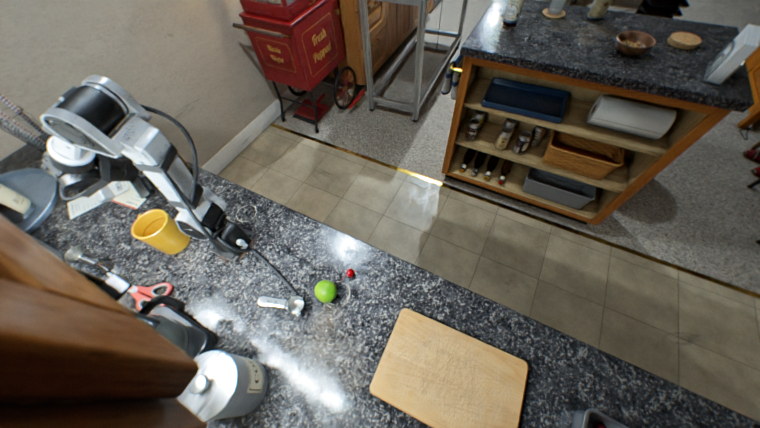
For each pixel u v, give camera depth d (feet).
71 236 2.626
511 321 1.998
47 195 2.910
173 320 2.000
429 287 2.164
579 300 4.928
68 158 1.610
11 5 3.532
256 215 2.625
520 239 5.617
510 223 5.823
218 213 2.159
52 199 2.799
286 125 7.921
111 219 2.704
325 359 1.940
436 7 11.207
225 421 1.785
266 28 5.837
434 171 6.696
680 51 3.587
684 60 3.483
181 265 2.395
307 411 1.787
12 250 0.497
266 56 6.469
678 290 4.917
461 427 1.655
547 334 1.939
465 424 1.661
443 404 1.720
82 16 4.096
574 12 4.282
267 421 1.772
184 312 2.176
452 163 6.326
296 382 1.877
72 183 1.779
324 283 2.069
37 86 3.967
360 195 6.446
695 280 4.989
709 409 1.671
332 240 2.435
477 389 1.750
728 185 5.994
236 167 7.161
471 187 6.379
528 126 5.464
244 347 2.014
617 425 1.535
